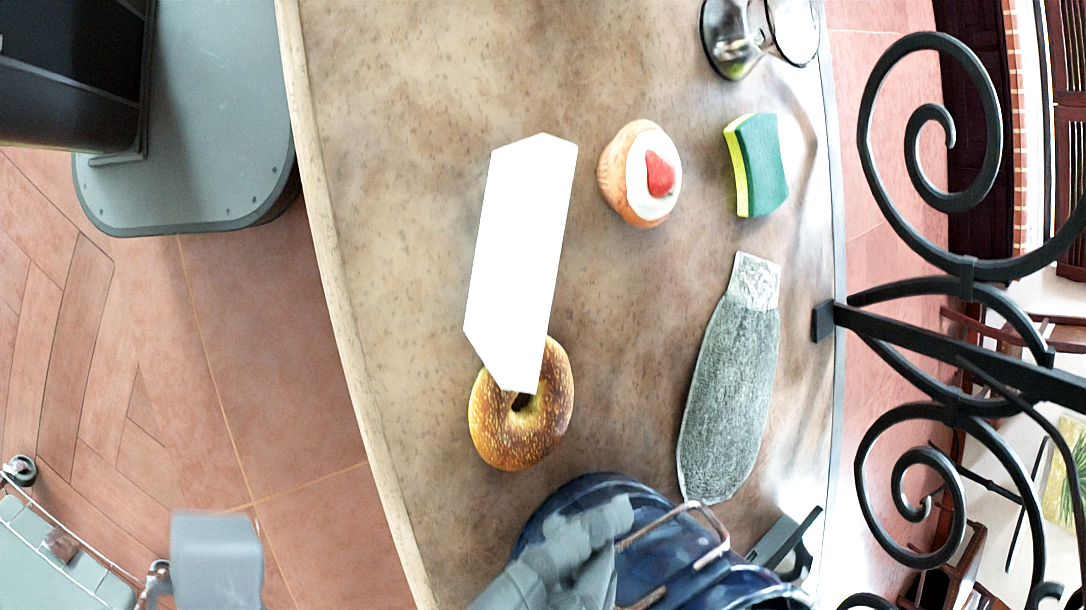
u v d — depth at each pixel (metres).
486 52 0.380
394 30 0.351
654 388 0.486
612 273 0.449
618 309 0.457
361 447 0.989
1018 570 1.723
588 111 0.418
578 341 0.447
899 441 1.883
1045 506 1.535
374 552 1.030
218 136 0.599
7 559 0.464
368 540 1.021
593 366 0.456
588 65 0.412
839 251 0.590
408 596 1.076
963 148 1.649
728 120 0.475
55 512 0.712
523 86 0.395
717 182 0.480
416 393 0.400
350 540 1.006
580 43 0.407
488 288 0.344
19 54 0.241
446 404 0.410
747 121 0.452
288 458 0.933
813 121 0.525
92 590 0.613
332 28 0.333
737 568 0.291
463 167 0.387
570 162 0.284
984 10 1.331
